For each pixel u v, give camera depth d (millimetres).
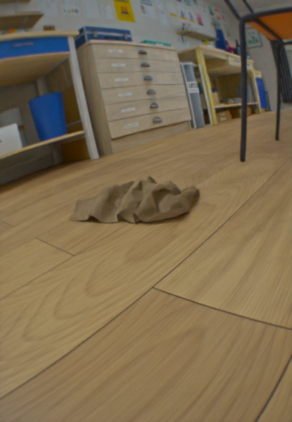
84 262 351
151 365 172
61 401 143
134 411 133
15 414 126
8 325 235
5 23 1331
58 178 1177
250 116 3324
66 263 357
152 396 144
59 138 1439
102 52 1441
